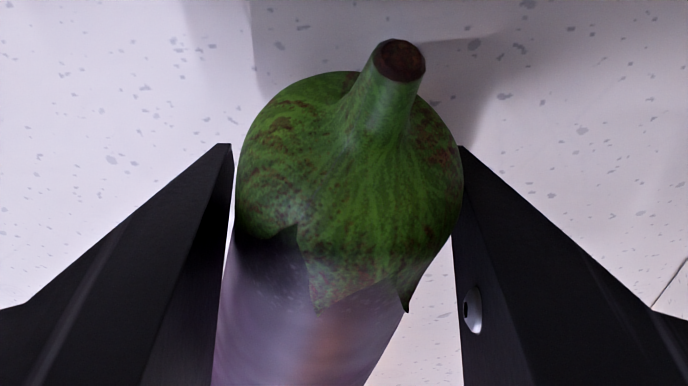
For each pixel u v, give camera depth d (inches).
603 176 4.84
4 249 5.94
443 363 8.04
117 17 3.67
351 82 3.02
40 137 4.55
